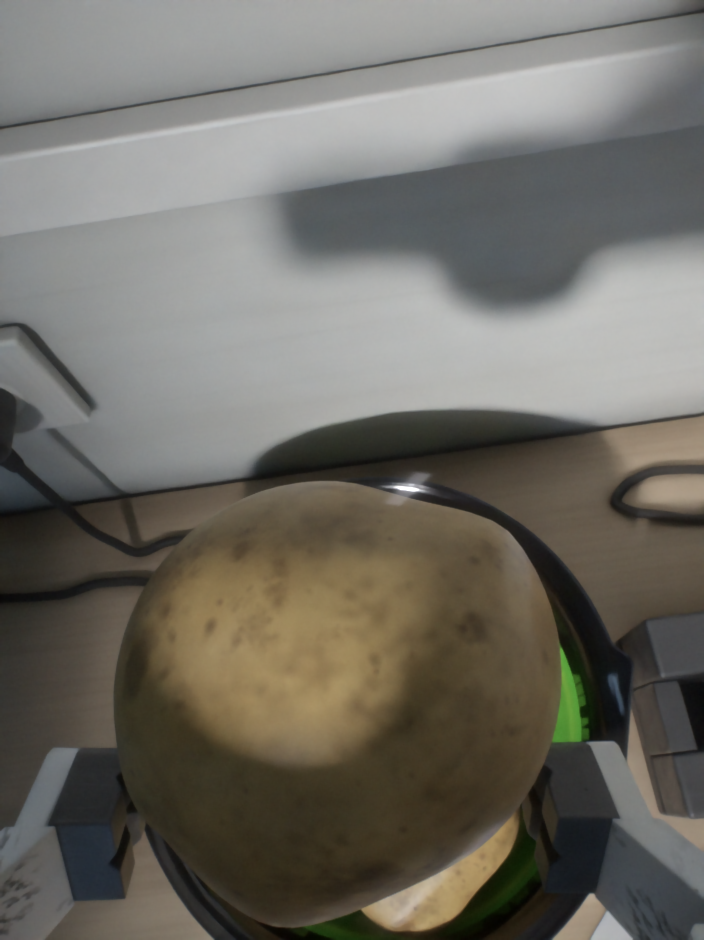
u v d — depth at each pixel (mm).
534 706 97
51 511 537
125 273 322
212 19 223
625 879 111
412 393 450
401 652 89
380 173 262
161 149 242
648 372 459
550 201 311
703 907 98
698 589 470
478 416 489
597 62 231
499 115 245
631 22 239
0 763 470
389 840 90
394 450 524
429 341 399
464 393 458
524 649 96
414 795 88
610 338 417
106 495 539
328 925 362
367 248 325
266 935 331
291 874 91
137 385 407
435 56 242
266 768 87
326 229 311
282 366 405
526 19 234
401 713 87
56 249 304
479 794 92
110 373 393
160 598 102
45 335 356
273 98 237
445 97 236
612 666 356
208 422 455
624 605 471
